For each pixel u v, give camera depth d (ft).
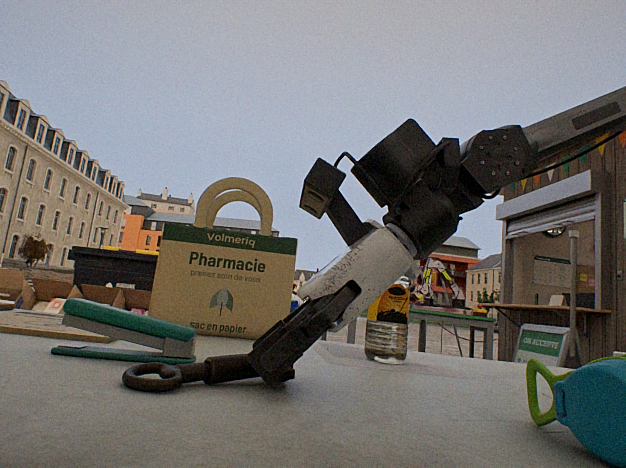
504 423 1.139
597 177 10.481
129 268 14.436
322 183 1.174
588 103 1.456
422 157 1.332
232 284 2.473
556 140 1.400
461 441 0.927
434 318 9.766
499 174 1.315
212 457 0.680
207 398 1.042
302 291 1.197
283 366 1.192
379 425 0.980
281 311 2.474
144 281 14.408
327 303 1.142
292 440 0.806
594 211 10.627
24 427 0.708
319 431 0.881
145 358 1.407
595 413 0.886
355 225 1.330
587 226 15.115
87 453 0.635
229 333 2.425
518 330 13.436
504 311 14.322
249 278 2.489
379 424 0.989
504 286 14.251
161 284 2.425
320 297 1.232
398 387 1.493
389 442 0.863
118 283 14.372
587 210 10.842
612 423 0.853
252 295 2.476
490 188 1.304
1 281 10.603
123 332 1.438
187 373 1.133
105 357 1.388
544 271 14.667
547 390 1.834
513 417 1.225
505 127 1.395
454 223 1.311
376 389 1.407
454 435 0.969
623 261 9.800
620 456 0.837
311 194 1.242
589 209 10.776
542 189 12.288
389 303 2.125
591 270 14.839
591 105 1.442
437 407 1.246
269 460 0.695
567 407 0.962
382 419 1.036
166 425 0.809
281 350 1.178
